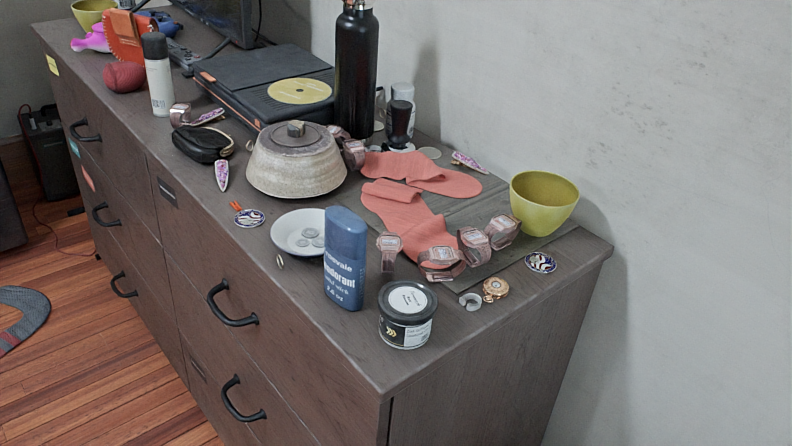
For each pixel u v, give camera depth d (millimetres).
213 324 1116
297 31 1448
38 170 2144
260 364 975
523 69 962
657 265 889
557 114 940
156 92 1106
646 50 796
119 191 1365
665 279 886
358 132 1069
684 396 927
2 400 1527
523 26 935
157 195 1126
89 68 1295
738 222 775
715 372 872
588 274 908
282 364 893
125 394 1567
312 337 771
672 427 964
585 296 946
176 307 1302
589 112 894
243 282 909
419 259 781
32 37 2135
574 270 843
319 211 877
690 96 771
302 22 1418
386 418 711
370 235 876
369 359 684
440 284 798
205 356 1243
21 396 1540
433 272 810
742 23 697
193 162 1008
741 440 875
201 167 997
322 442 868
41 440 1444
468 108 1086
